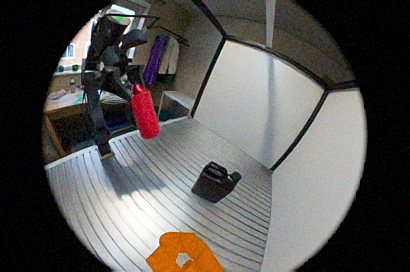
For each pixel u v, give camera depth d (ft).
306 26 1.487
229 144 2.896
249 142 2.700
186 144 2.203
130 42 0.418
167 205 1.079
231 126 2.827
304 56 2.548
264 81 2.051
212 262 0.621
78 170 0.749
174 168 1.600
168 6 2.845
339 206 0.365
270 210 1.442
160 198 1.117
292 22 1.762
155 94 6.781
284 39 2.713
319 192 0.723
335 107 0.955
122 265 0.334
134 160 1.383
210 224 1.045
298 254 0.391
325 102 1.297
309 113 1.688
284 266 0.386
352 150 0.472
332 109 1.033
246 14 2.708
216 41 4.335
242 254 0.743
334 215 0.362
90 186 0.734
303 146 1.657
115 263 0.307
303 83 1.568
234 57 2.179
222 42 2.072
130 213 0.797
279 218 1.093
